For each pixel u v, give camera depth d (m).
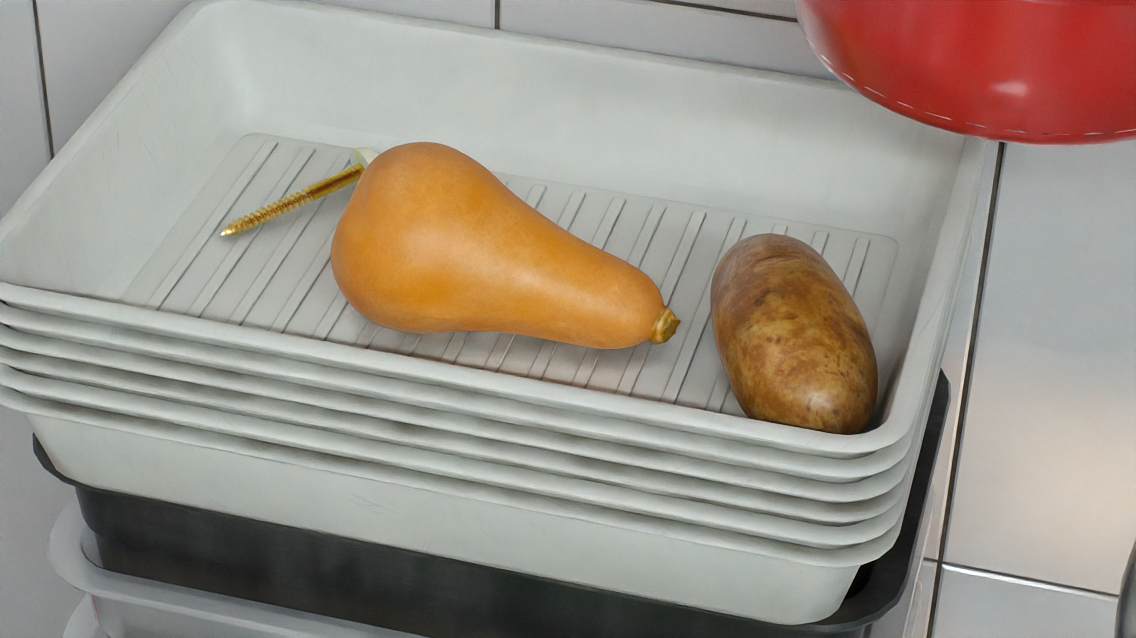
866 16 0.725
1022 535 1.032
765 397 0.779
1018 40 0.702
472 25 0.963
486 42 0.944
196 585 0.904
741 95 0.925
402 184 0.825
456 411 0.780
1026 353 0.979
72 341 0.808
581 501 0.787
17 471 1.174
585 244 0.847
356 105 0.968
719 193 0.939
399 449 0.790
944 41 0.710
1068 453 1.002
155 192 0.921
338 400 0.782
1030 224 0.945
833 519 0.752
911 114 0.738
